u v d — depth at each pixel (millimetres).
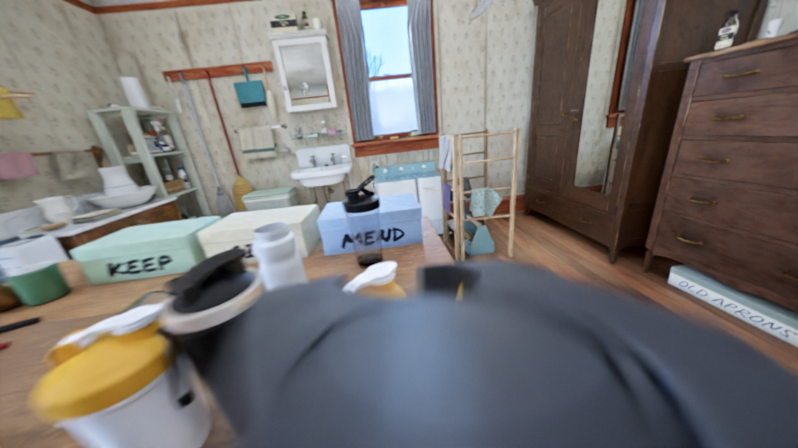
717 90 1241
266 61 2341
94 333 249
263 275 459
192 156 2578
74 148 1889
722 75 1218
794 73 1016
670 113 1517
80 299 682
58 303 675
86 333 247
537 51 2336
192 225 822
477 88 2554
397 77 2508
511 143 2753
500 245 2277
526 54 2486
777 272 1123
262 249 435
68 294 715
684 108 1375
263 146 2523
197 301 247
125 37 2232
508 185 2904
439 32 2377
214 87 2397
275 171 2679
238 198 2680
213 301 249
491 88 2563
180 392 285
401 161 2735
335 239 756
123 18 2189
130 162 2109
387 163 2732
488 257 2104
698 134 1332
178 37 2257
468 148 2739
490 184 2886
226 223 803
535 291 51
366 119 2535
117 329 252
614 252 1801
